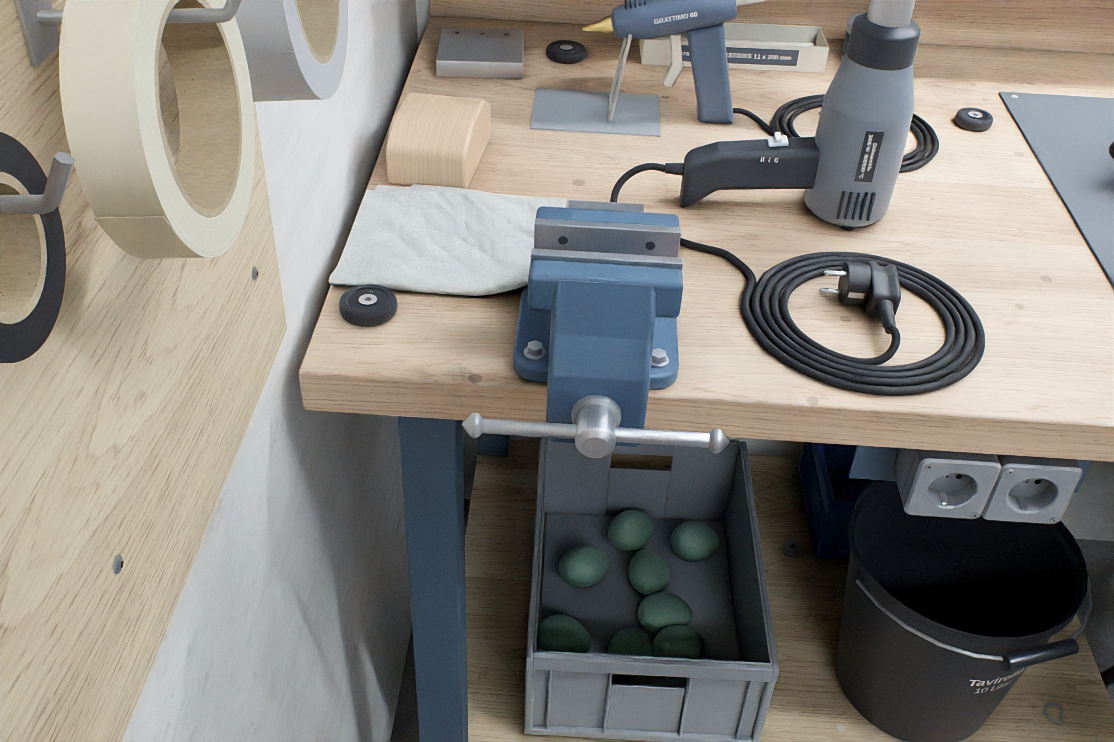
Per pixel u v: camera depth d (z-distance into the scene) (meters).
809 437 0.871
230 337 0.640
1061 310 0.962
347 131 1.074
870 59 0.954
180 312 0.557
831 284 0.979
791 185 1.044
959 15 1.385
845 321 0.937
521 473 1.789
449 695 1.199
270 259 0.713
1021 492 0.926
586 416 0.729
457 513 1.022
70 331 0.437
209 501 0.621
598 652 1.508
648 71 1.315
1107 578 1.917
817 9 1.390
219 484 0.637
